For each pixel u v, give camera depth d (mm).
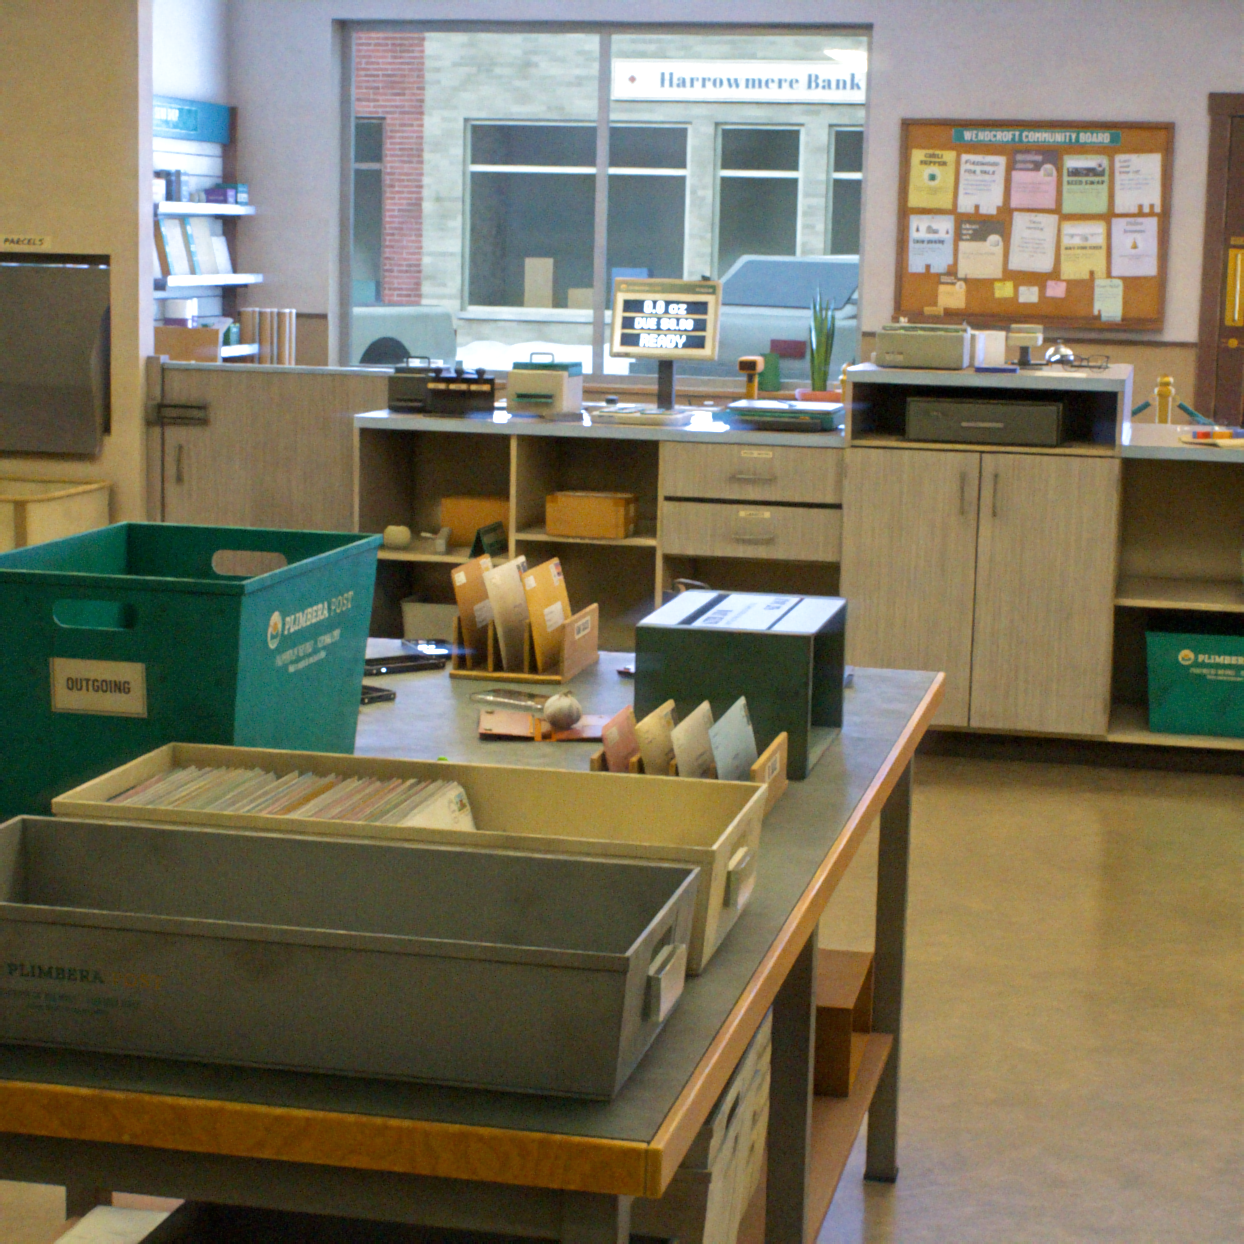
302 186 13260
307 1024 2027
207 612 2709
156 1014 2054
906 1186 4048
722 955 2402
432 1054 2010
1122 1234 3874
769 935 2475
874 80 12576
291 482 8591
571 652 3864
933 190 12576
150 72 8522
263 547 3176
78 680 2759
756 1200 3319
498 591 3863
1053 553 7223
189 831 2328
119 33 8422
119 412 8605
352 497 8554
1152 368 12487
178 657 2727
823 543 7529
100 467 8646
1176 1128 4346
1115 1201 4007
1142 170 12355
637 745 3093
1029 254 12521
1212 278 12352
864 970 3896
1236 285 12286
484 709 3606
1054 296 12523
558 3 12851
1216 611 7699
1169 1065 4680
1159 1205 3995
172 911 2335
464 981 1989
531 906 2264
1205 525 7671
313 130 13207
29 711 2779
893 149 12603
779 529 7550
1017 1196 4018
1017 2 12383
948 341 7320
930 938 5493
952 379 7213
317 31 13131
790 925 2515
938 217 12587
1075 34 12347
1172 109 12301
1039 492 7208
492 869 2270
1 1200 3895
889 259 12681
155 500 8685
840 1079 3724
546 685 3809
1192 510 7673
